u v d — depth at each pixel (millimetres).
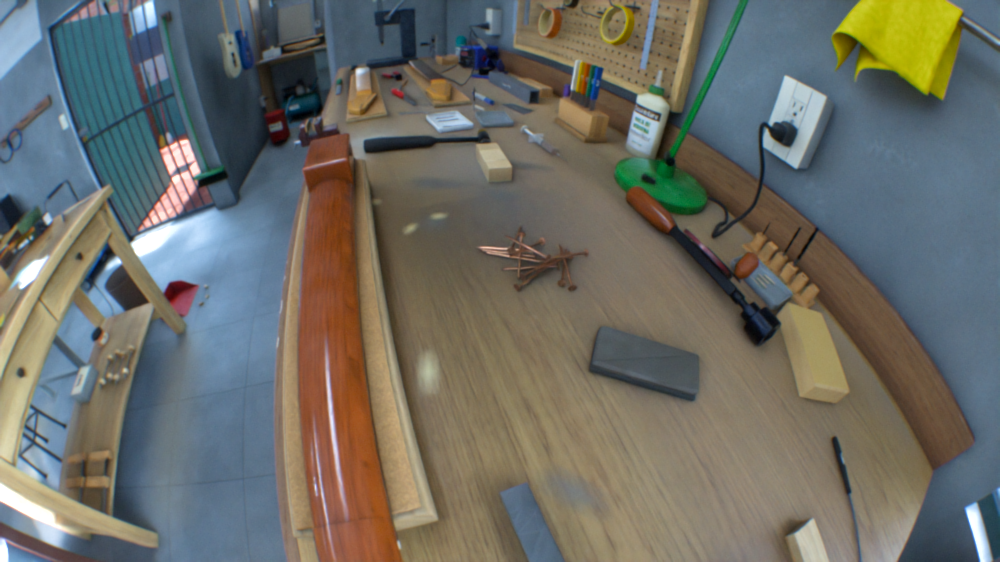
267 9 2487
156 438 926
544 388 273
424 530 194
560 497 213
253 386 1174
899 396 232
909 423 210
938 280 176
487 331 311
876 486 174
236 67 1839
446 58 1302
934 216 169
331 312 223
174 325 1257
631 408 261
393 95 880
